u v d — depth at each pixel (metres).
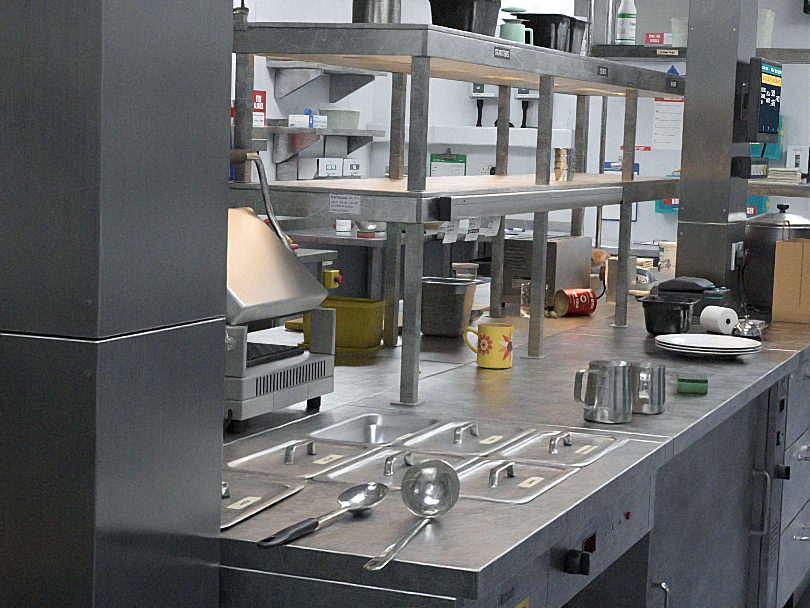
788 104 9.375
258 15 8.780
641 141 9.691
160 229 2.038
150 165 2.006
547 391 3.684
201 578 2.199
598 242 7.542
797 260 5.304
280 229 3.405
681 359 4.314
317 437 3.084
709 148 5.349
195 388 2.147
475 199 3.599
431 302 4.593
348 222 8.909
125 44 1.935
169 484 2.102
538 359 4.214
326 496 2.546
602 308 5.557
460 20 4.322
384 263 10.331
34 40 1.925
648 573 3.183
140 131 1.979
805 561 5.140
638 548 3.185
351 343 4.237
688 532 3.606
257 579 2.262
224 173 2.180
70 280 1.933
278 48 3.462
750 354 4.469
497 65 3.747
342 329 4.240
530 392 3.661
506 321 5.060
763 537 4.491
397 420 3.288
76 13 1.902
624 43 7.208
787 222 5.696
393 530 2.343
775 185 6.944
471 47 3.581
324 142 9.355
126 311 1.978
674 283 5.122
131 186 1.969
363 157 10.196
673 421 3.347
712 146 5.345
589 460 2.888
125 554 2.015
